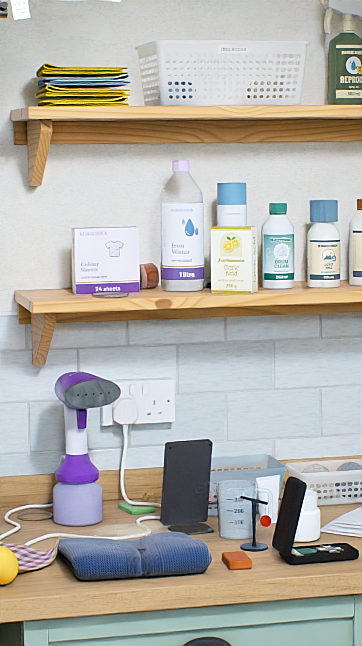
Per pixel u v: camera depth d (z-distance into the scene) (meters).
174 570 2.557
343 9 3.008
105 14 3.042
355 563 2.641
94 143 3.044
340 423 3.247
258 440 3.211
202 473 2.887
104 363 3.116
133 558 2.550
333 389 3.236
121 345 3.121
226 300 2.900
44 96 2.875
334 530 2.852
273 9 3.119
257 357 3.190
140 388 3.104
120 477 3.100
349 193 3.198
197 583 2.530
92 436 3.126
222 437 3.191
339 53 3.005
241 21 3.107
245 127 3.111
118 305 2.853
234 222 2.988
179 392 3.159
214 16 3.093
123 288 2.966
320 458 3.230
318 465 3.087
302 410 3.225
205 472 2.889
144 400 3.108
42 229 3.058
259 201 3.155
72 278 2.967
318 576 2.572
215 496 3.051
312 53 3.148
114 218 3.089
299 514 2.619
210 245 3.141
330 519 2.953
